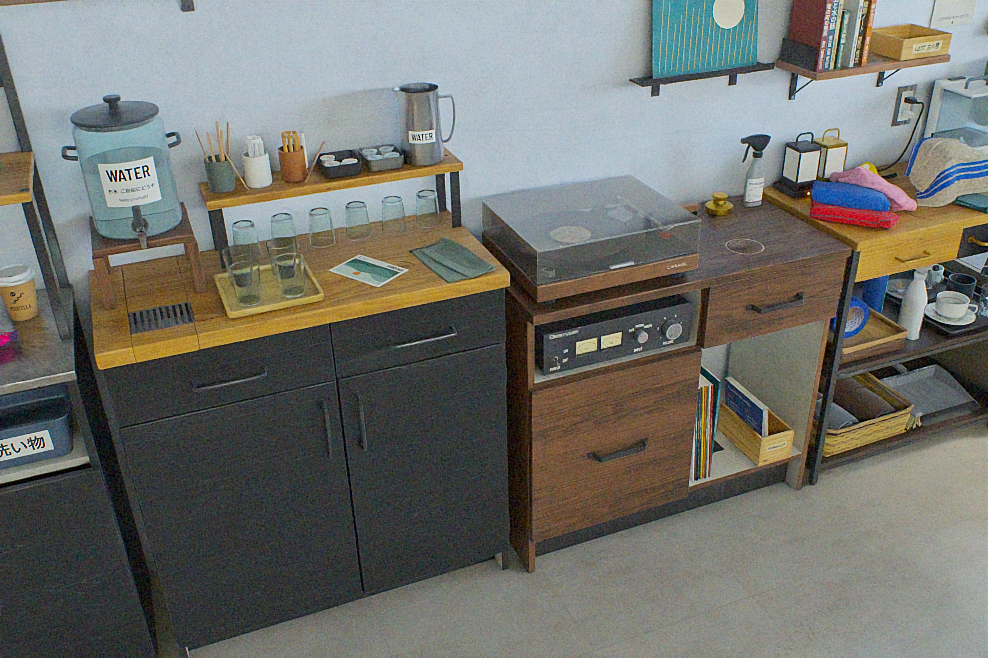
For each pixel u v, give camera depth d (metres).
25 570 1.956
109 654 2.134
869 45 2.626
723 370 3.048
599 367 2.290
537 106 2.370
